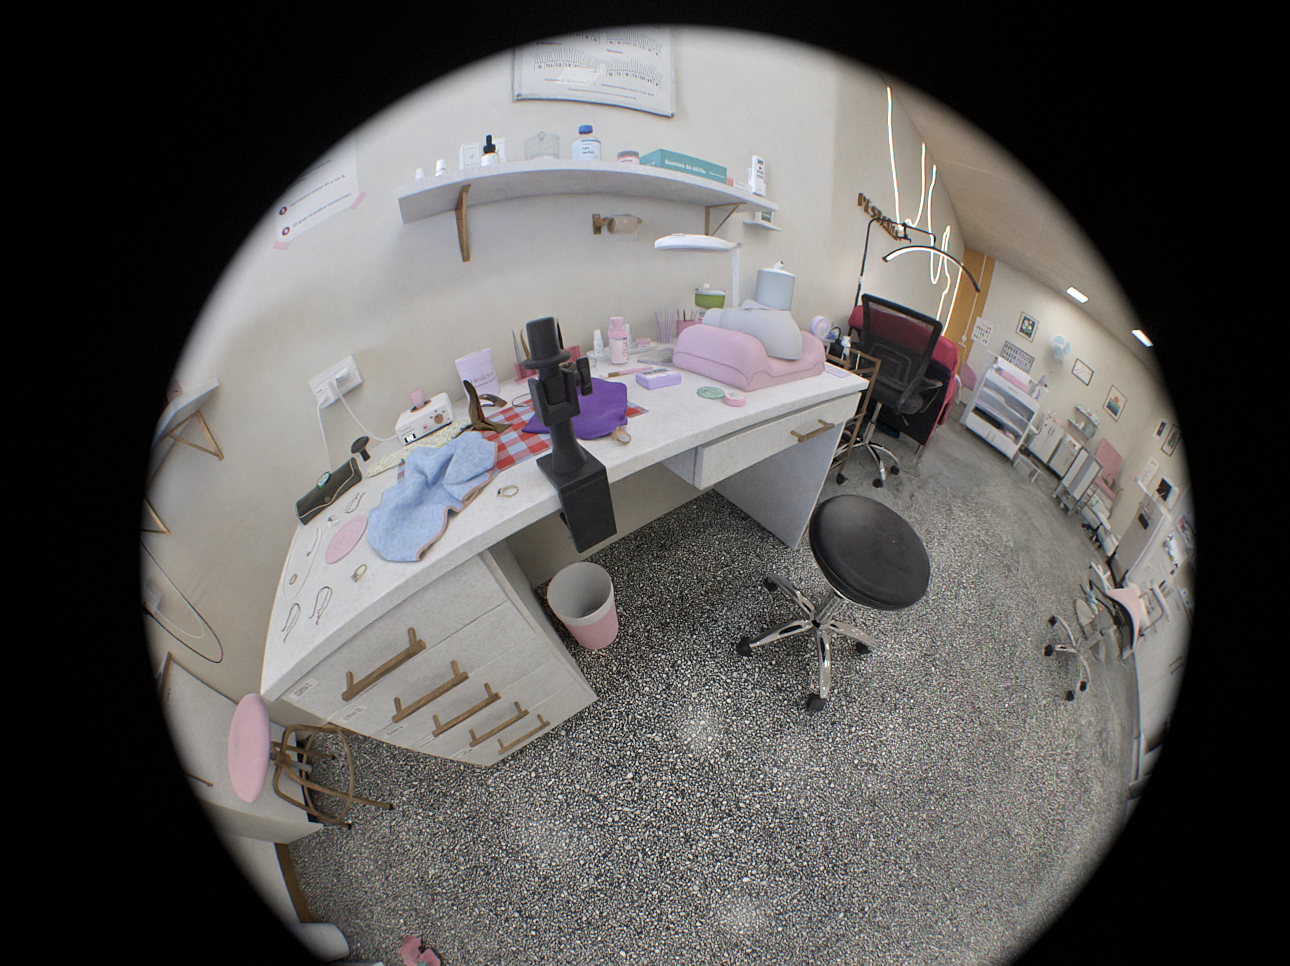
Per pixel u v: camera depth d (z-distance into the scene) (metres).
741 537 1.309
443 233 0.279
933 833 0.495
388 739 0.348
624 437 0.390
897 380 1.137
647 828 0.641
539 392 0.243
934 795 0.582
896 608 0.536
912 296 1.757
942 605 1.054
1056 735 0.510
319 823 0.364
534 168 0.205
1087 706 0.493
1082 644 0.597
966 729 0.698
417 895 0.363
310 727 0.431
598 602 1.059
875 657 0.939
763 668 0.945
